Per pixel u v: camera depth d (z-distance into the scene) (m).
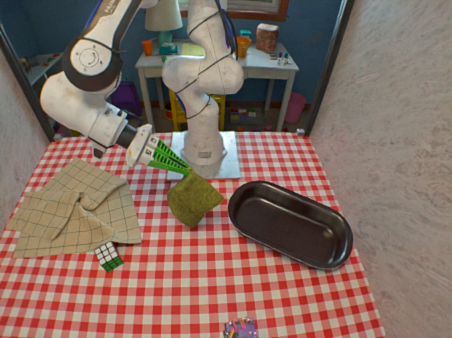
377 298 0.622
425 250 0.467
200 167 0.918
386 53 0.559
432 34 0.412
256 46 1.888
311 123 1.052
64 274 0.621
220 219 0.790
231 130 2.331
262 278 0.671
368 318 0.601
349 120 0.771
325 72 0.858
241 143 1.042
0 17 1.368
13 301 0.547
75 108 0.419
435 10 0.395
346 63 0.755
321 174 0.955
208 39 0.620
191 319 0.585
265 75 1.747
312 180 0.930
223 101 1.679
